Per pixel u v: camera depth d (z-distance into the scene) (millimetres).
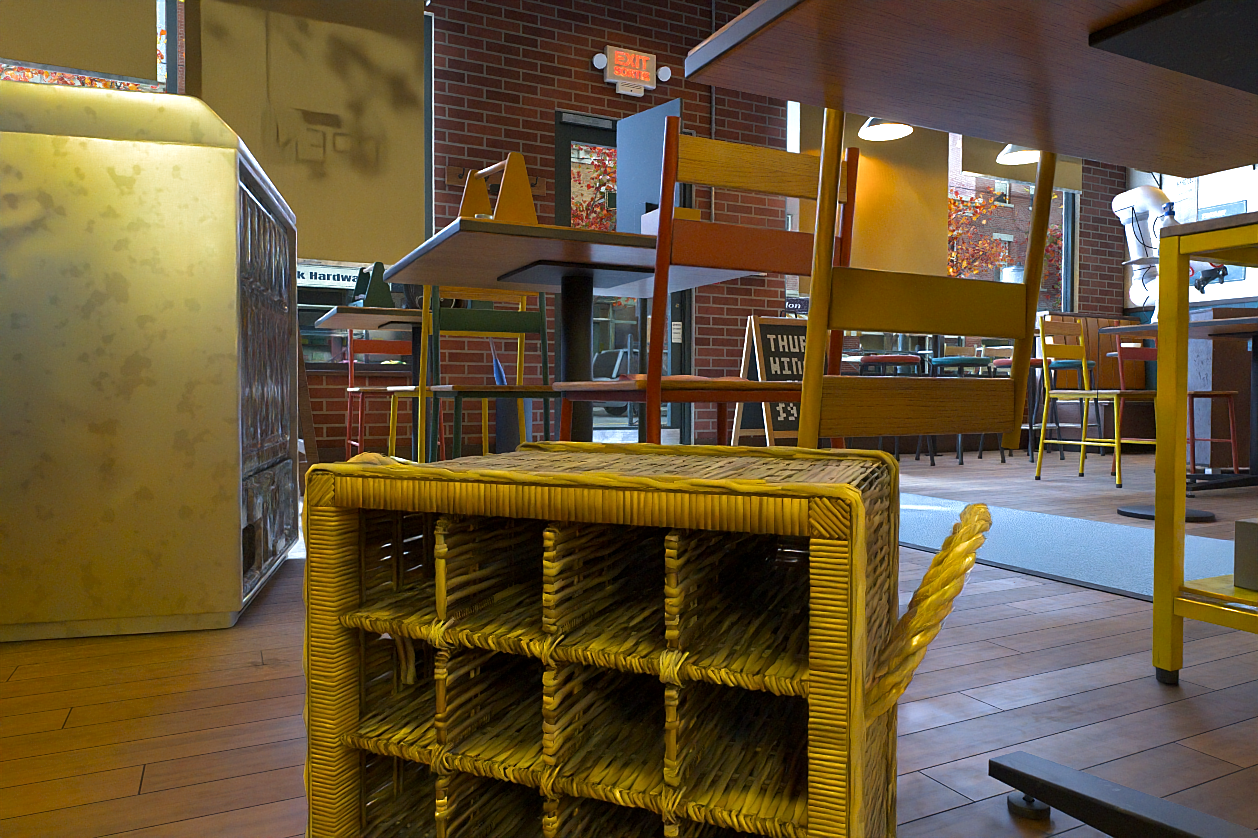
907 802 898
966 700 1197
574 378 1942
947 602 518
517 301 2865
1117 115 844
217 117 1508
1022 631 1546
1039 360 5461
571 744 555
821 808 462
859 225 5803
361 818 637
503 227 1498
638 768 549
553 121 4848
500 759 554
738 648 538
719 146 1250
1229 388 4524
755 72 734
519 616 594
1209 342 4543
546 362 2658
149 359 1475
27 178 1423
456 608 568
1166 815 744
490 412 4717
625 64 4990
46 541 1442
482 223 1480
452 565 564
